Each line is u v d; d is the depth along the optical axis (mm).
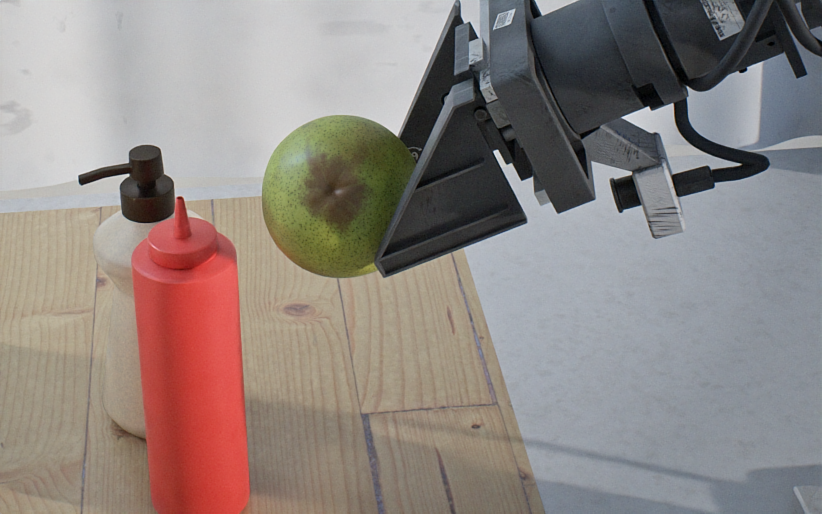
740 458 961
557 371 1042
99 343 1089
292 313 1110
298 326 1097
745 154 777
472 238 773
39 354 1081
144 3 1225
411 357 1061
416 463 968
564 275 1138
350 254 786
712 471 952
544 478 952
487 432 990
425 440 986
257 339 1085
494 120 745
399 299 1120
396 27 1242
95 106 1267
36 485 965
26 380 1057
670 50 746
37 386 1050
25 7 1220
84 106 1265
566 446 977
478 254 1167
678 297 1109
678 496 934
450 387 1031
